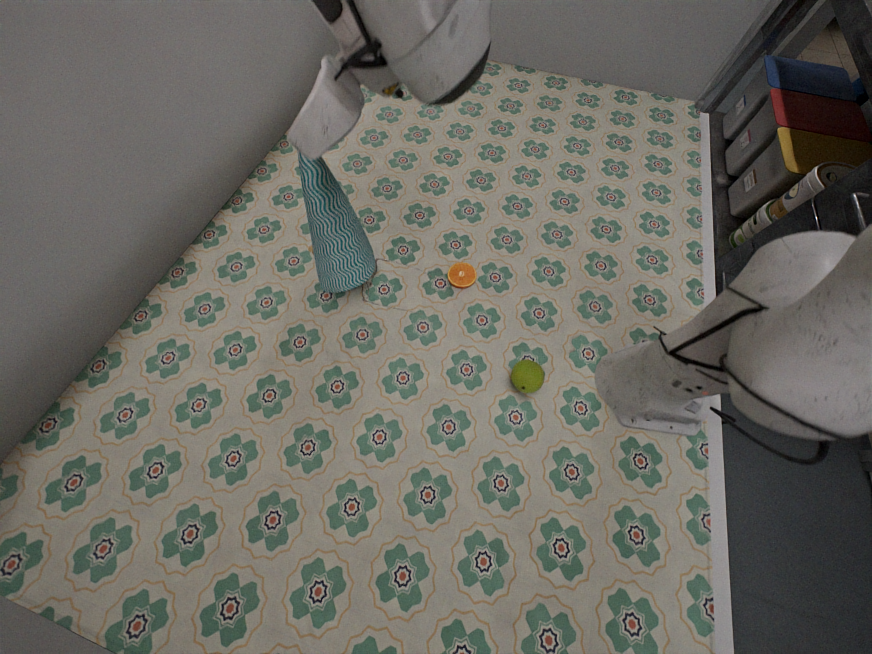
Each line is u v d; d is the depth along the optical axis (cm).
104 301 64.1
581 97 106.3
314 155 36.0
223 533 52.9
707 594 50.6
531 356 67.0
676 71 101.0
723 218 155.1
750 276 37.3
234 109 78.2
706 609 49.8
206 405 61.6
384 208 84.0
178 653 46.7
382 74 34.0
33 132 48.5
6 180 47.4
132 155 61.1
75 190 54.9
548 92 107.2
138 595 49.4
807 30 234.3
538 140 96.7
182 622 48.1
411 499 55.4
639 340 69.0
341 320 69.8
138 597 49.3
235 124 79.6
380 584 50.3
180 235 74.7
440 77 26.9
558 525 54.1
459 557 52.0
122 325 68.4
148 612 48.5
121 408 61.1
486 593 50.1
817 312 27.2
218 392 62.7
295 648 47.1
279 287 73.1
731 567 112.0
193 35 65.0
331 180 51.0
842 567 112.7
